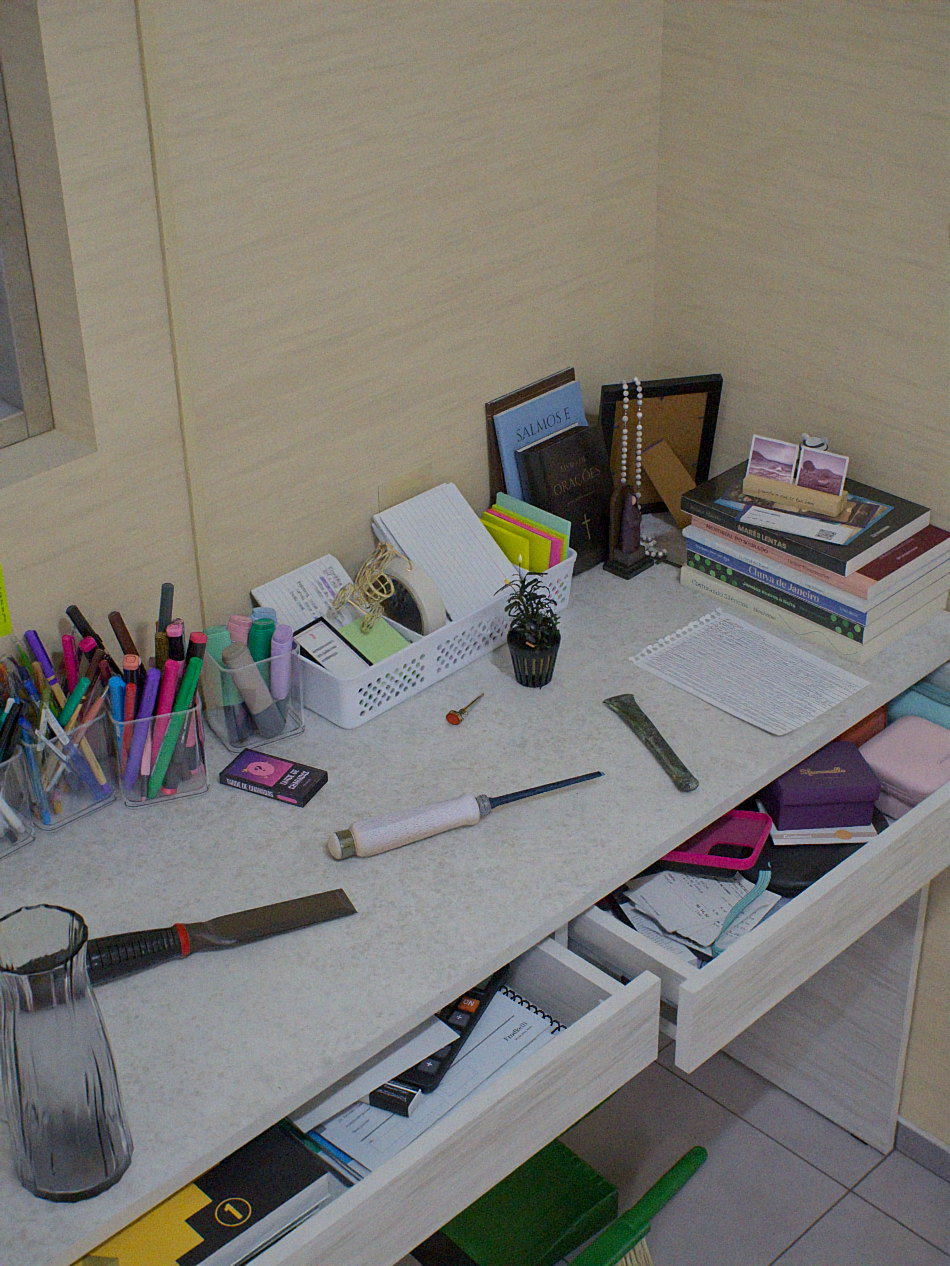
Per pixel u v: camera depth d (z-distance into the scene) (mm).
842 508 1891
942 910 2108
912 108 1741
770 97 1852
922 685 1883
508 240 1868
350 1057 1402
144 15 1469
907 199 1783
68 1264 1260
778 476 1916
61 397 1612
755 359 1995
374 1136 1434
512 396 1949
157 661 1632
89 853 1610
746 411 2032
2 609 1592
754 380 2007
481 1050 1506
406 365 1831
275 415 1732
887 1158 2300
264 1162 1353
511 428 1945
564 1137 2337
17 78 1467
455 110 1752
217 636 1710
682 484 2054
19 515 1569
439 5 1691
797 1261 2171
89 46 1453
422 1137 1363
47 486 1578
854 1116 2311
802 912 1569
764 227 1919
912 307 1826
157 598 1712
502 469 1966
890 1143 2295
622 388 1978
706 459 2070
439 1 1689
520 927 1520
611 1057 1491
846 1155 2305
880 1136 2291
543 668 1800
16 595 1597
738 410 2040
